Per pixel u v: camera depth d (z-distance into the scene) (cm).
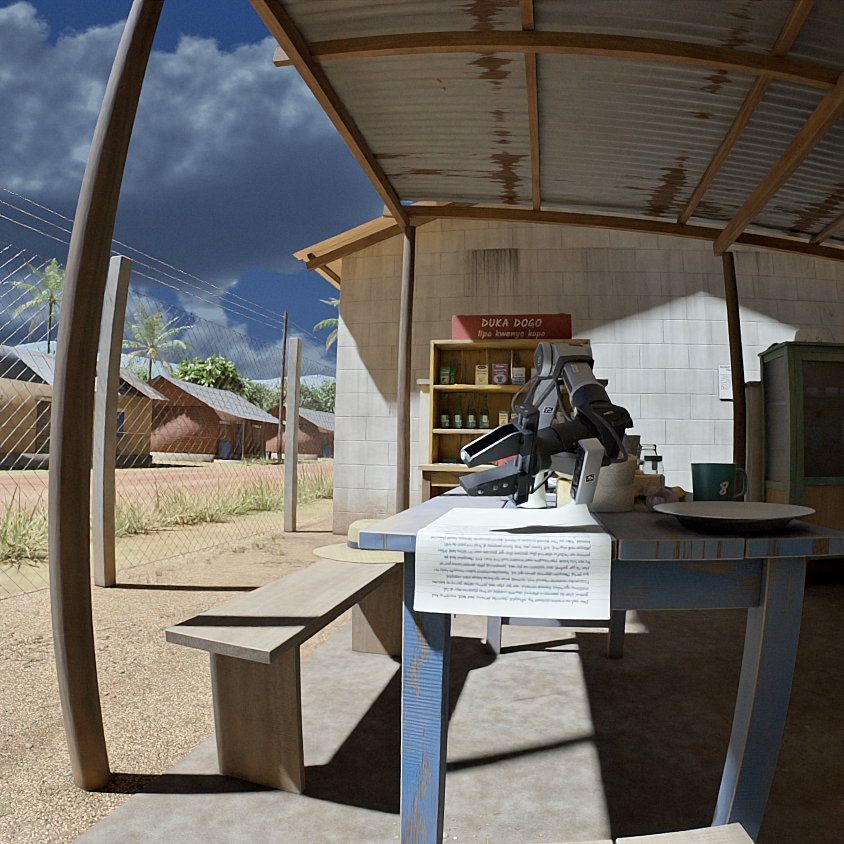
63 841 76.9
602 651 207.9
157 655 186.6
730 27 163.7
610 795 107.9
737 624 227.5
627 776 115.5
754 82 191.0
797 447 276.5
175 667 177.7
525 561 64.4
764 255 445.5
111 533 277.0
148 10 109.6
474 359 363.0
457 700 166.2
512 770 122.6
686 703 153.3
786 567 62.4
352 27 203.7
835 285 428.5
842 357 272.6
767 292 443.6
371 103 265.1
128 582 286.8
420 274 513.0
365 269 525.0
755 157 250.3
